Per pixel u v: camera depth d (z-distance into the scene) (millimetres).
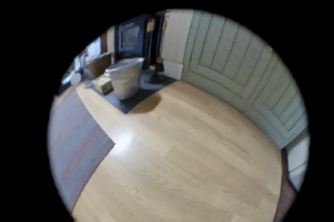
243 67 368
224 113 560
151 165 343
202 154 396
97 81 499
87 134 342
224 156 406
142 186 299
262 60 239
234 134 484
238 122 545
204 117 506
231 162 395
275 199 293
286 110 318
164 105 508
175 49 486
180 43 429
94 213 184
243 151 437
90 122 379
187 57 507
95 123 382
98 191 243
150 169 335
